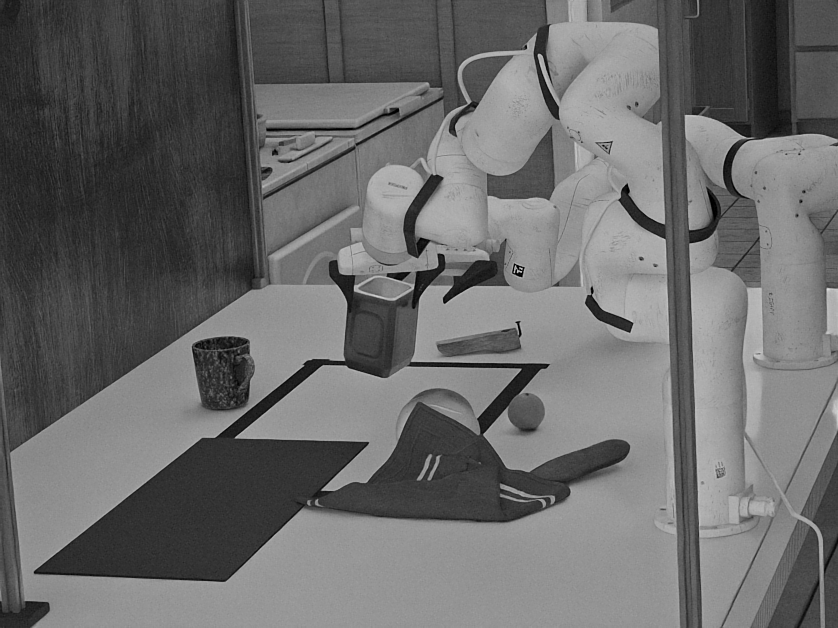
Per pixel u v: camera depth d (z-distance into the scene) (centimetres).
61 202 365.1
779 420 342.7
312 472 330.7
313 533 307.1
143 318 394.8
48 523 317.2
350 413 358.9
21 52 351.8
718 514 297.6
